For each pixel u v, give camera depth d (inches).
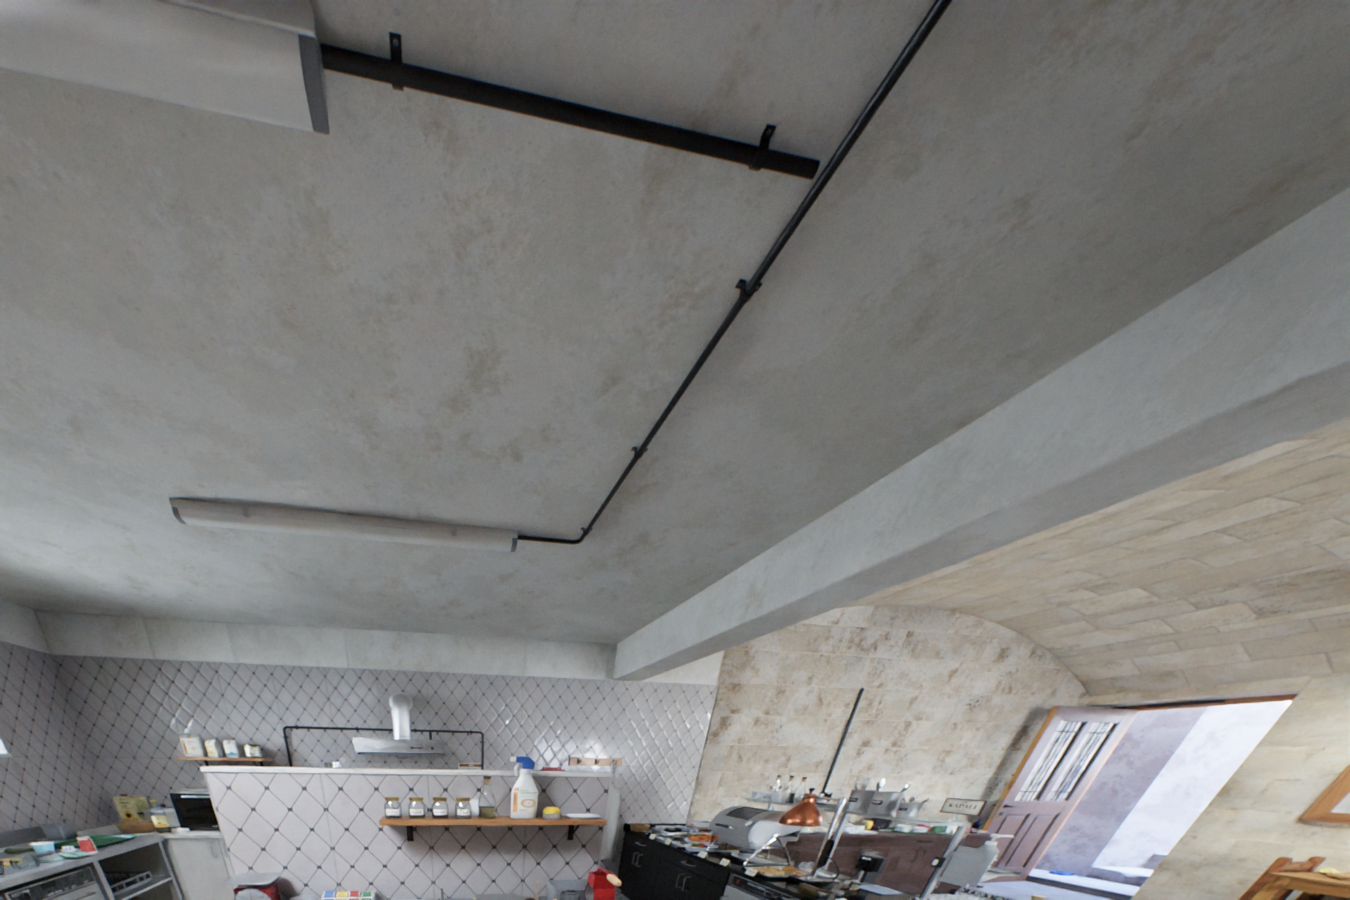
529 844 66.23
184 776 128.78
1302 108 22.57
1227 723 154.35
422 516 62.21
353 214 27.71
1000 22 20.14
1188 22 20.05
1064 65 21.34
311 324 34.83
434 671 124.92
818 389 39.99
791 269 30.34
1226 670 126.22
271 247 29.60
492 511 60.64
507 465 51.10
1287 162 24.58
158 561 78.40
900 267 30.09
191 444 48.59
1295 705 119.29
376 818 61.20
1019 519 43.02
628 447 47.81
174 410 43.81
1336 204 25.94
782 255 29.51
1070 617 128.50
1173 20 20.00
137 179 26.21
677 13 20.06
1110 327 33.91
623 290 31.89
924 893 78.25
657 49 21.08
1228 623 114.00
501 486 55.05
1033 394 39.06
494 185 26.19
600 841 67.60
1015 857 178.46
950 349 35.93
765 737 147.70
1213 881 133.22
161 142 24.60
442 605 98.28
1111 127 23.36
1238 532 88.23
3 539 71.28
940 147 24.23
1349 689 112.19
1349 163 24.57
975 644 142.09
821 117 23.19
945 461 45.83
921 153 24.49
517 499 57.73
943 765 161.95
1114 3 19.59
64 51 20.20
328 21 20.45
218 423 45.43
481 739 135.05
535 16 20.21
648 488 54.91
